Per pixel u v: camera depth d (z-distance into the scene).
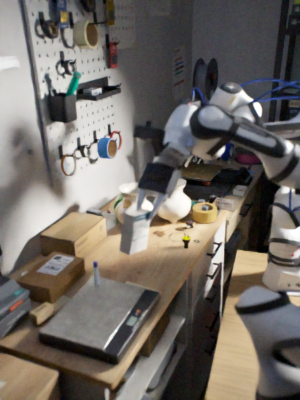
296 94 2.210
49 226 1.644
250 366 1.303
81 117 1.729
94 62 1.722
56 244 1.513
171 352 1.623
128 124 2.102
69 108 1.491
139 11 2.042
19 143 1.430
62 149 1.604
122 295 1.278
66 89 1.584
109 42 1.803
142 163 2.316
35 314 1.208
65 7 1.476
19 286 1.251
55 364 1.097
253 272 1.752
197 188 2.174
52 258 1.434
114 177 2.052
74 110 1.519
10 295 1.217
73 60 1.597
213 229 1.728
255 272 1.752
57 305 1.302
